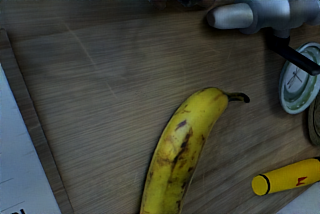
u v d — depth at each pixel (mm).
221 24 301
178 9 288
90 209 301
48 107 240
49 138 249
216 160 411
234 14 306
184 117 312
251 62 388
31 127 233
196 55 323
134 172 322
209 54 335
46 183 255
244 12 314
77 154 270
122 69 271
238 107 403
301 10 364
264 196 545
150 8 268
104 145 286
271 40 382
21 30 209
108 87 268
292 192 623
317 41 480
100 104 268
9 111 218
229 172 442
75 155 269
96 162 286
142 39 274
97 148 282
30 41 215
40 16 214
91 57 248
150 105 305
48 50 225
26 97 223
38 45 220
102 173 295
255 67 397
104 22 246
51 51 227
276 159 526
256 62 395
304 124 551
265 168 511
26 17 209
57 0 218
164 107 318
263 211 563
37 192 253
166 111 322
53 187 262
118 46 261
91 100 261
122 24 256
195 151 321
